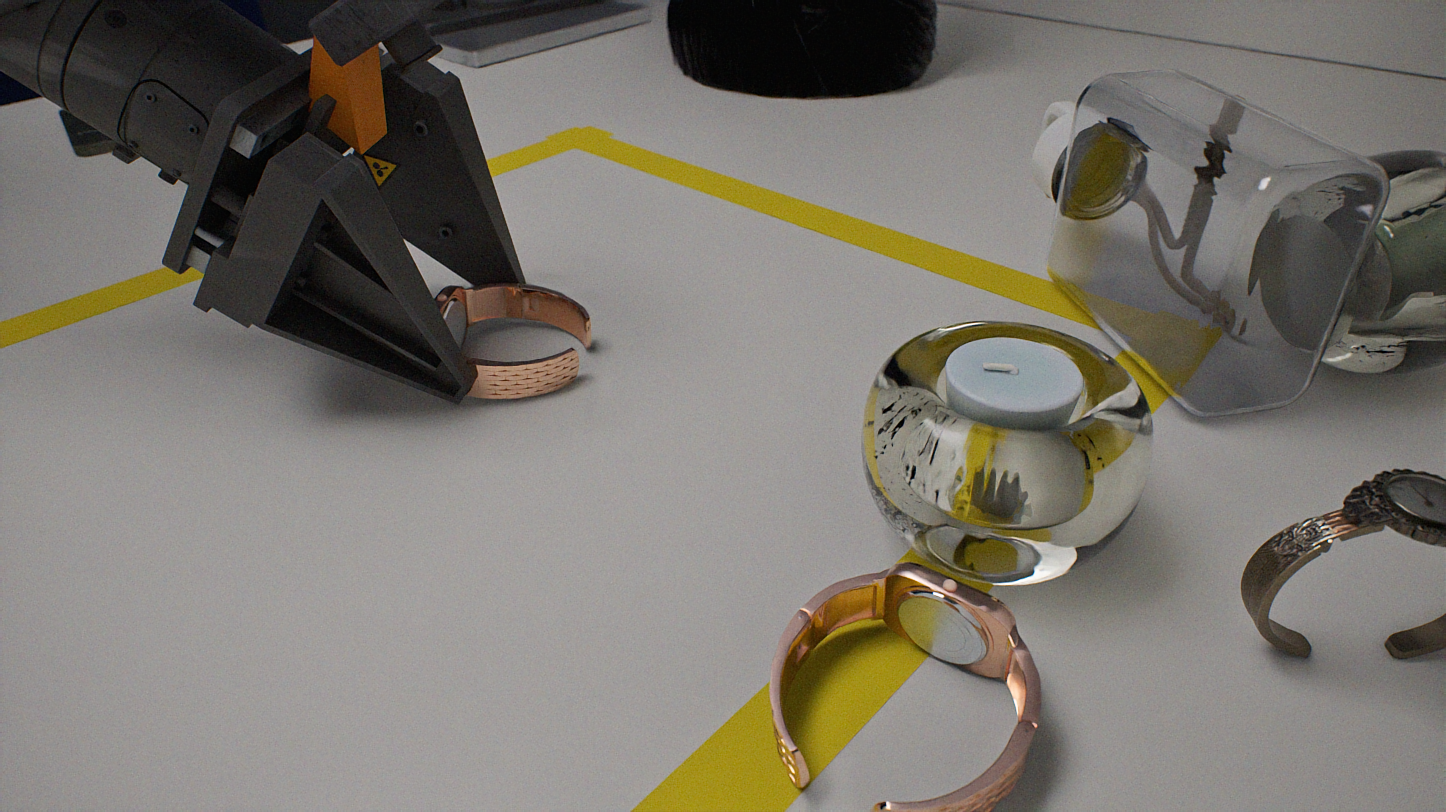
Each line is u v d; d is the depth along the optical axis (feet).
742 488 1.030
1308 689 0.796
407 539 0.975
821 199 1.689
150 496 1.042
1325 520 0.748
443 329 1.100
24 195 1.793
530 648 0.852
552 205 1.694
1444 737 0.755
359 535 0.982
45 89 1.006
